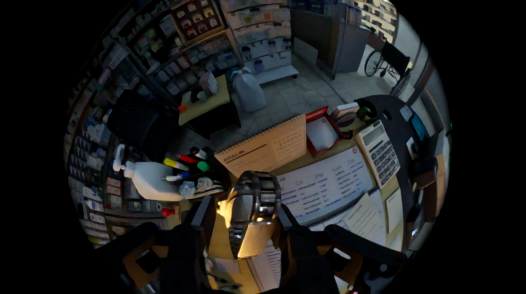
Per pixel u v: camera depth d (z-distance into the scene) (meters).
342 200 0.242
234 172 0.273
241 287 0.179
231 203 0.086
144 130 0.951
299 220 0.249
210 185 0.243
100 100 0.607
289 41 1.044
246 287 0.178
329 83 1.325
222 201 0.084
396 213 0.152
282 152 0.277
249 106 1.259
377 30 1.099
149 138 0.919
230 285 0.185
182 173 0.231
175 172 0.276
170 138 0.889
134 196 0.750
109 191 0.438
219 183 0.280
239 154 0.237
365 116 0.281
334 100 1.209
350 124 0.317
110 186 0.473
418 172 0.129
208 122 1.297
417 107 0.767
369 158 0.251
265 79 1.389
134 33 0.440
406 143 0.221
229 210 0.087
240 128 1.302
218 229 0.280
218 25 0.814
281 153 0.278
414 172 0.159
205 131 1.255
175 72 1.034
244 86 1.035
